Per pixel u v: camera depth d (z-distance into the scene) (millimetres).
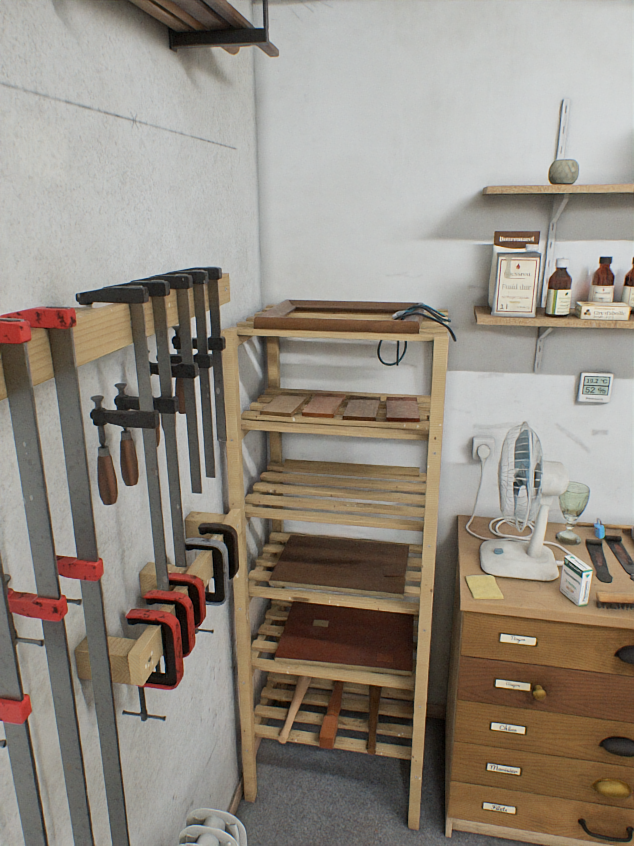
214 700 1786
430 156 1808
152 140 1224
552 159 1753
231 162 1673
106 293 911
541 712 1723
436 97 1759
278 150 1880
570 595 1649
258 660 1967
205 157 1493
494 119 1749
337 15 1742
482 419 2017
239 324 1703
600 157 1730
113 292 908
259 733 2028
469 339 1947
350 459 2145
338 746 1984
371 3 1718
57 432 970
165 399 1029
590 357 1897
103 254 1071
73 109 964
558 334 1894
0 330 638
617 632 1608
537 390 1956
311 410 1775
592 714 1695
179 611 1152
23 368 654
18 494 887
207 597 1371
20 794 731
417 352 1989
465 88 1739
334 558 2006
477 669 1719
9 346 649
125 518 1202
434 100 1762
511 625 1658
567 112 1701
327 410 1774
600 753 1728
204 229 1512
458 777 1845
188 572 1249
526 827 1855
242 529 1755
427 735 2321
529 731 1750
